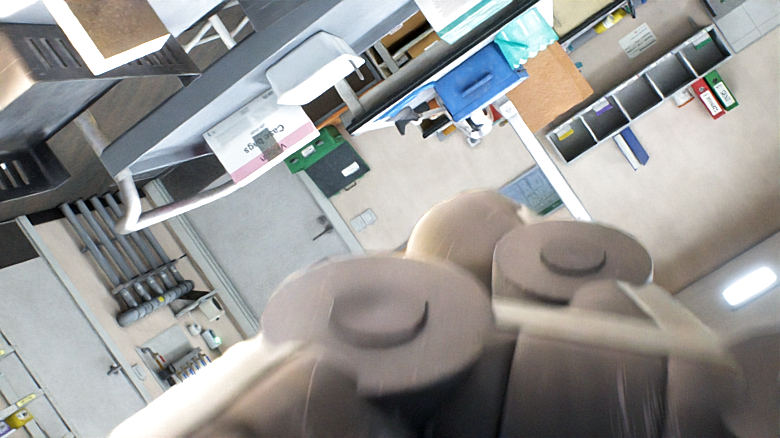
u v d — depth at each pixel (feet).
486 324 0.301
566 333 0.298
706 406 0.270
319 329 0.300
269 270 22.877
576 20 18.810
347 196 22.044
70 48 2.938
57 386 15.750
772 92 20.228
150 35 2.494
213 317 21.184
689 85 19.617
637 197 20.983
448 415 0.283
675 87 20.512
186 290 21.152
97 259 18.849
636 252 0.513
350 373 0.280
